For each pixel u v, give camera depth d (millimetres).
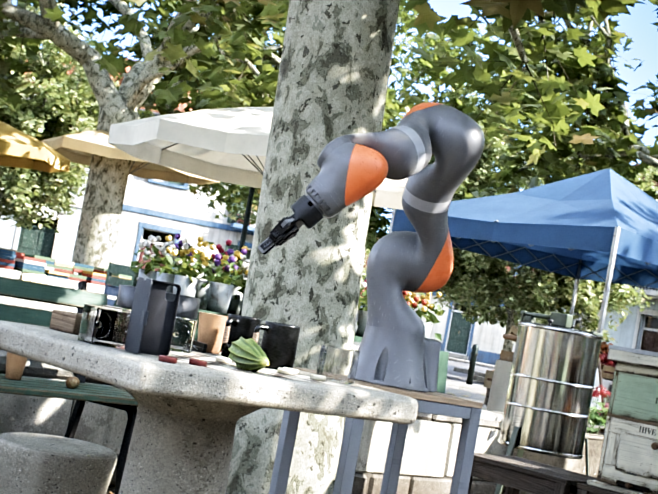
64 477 3081
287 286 5112
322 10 5198
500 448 7136
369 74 5193
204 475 2695
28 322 4872
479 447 7010
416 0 6924
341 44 5159
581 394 5916
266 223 5211
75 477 3094
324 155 3107
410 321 3541
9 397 5014
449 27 9036
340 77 5152
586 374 5927
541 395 5891
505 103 7939
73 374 5208
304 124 5172
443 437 6798
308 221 3093
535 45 9098
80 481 3103
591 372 5955
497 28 7954
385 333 3529
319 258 5108
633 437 4826
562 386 5880
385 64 5252
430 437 6727
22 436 3230
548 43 8916
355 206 5168
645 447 4783
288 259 5127
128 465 2733
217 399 2407
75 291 5054
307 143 5153
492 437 7080
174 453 2676
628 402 4885
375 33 5203
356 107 5167
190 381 2361
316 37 5196
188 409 2663
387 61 5261
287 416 3630
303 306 5090
